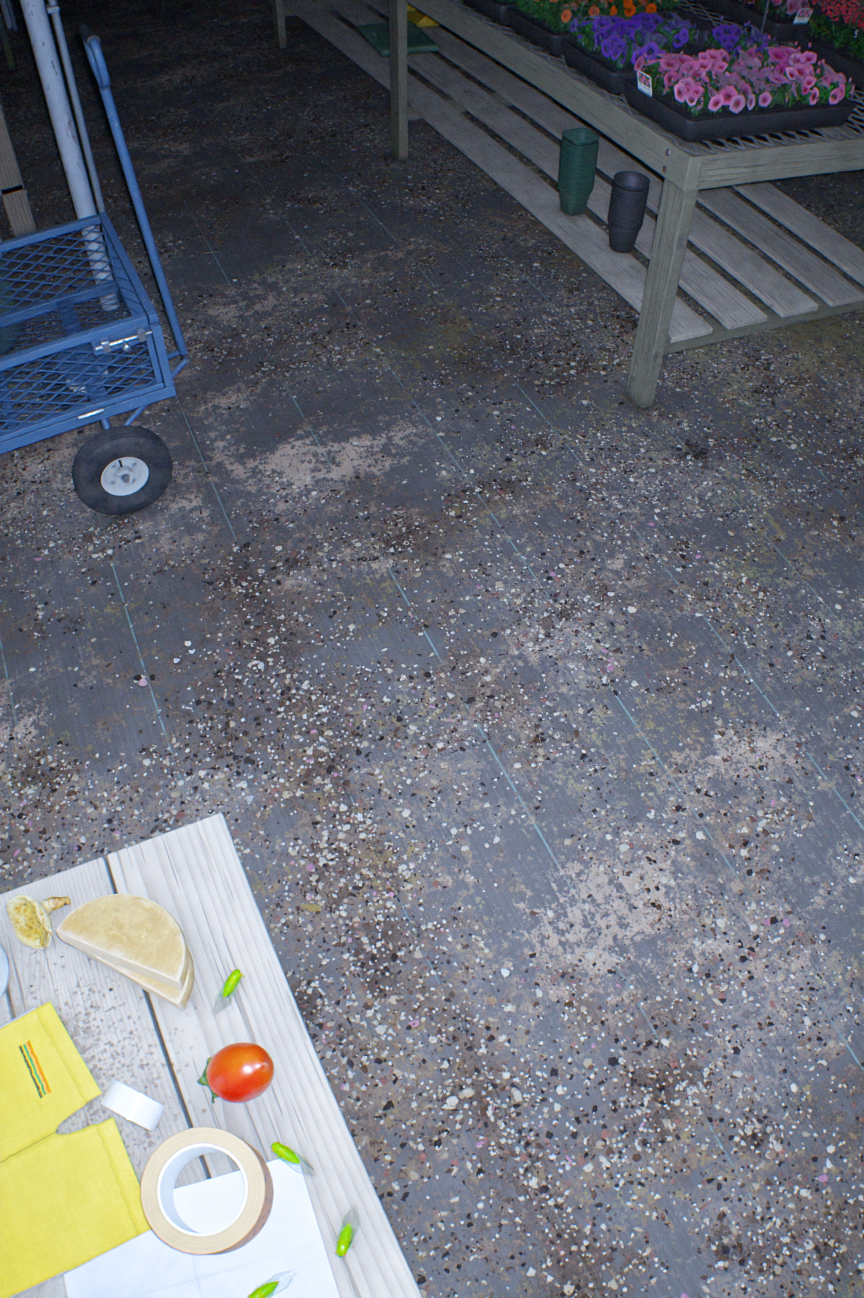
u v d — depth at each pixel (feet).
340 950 5.448
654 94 6.519
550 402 8.527
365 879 5.718
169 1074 2.766
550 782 6.175
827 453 8.265
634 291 8.323
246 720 6.388
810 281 8.629
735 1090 4.993
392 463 7.965
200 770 6.146
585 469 7.991
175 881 3.159
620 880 5.769
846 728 6.483
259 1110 2.714
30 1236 2.418
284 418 8.298
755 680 6.713
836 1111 4.909
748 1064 5.083
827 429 8.476
